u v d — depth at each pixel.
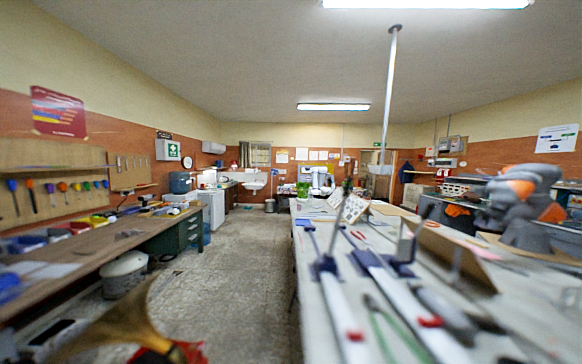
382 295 0.716
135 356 0.888
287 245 2.393
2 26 0.987
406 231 1.406
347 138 4.279
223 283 1.625
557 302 0.695
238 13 1.155
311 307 0.650
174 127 2.535
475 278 0.828
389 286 0.722
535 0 1.028
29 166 1.055
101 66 1.517
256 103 2.924
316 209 2.024
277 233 2.791
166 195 2.287
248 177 4.437
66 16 1.204
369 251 0.995
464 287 0.768
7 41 1.006
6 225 1.007
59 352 0.558
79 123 1.369
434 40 1.372
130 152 1.829
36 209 1.096
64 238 1.138
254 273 1.779
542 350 0.512
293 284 1.629
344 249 1.093
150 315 1.277
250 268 1.862
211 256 2.082
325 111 3.306
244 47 1.497
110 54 1.590
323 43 1.429
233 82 2.163
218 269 1.834
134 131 1.869
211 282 1.636
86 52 1.401
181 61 1.726
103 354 1.016
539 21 1.175
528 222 1.215
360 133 4.259
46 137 1.184
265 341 1.106
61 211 1.254
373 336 0.545
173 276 1.679
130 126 1.819
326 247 1.115
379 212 1.946
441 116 3.504
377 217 1.762
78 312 1.291
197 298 1.443
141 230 1.295
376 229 1.438
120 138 1.713
